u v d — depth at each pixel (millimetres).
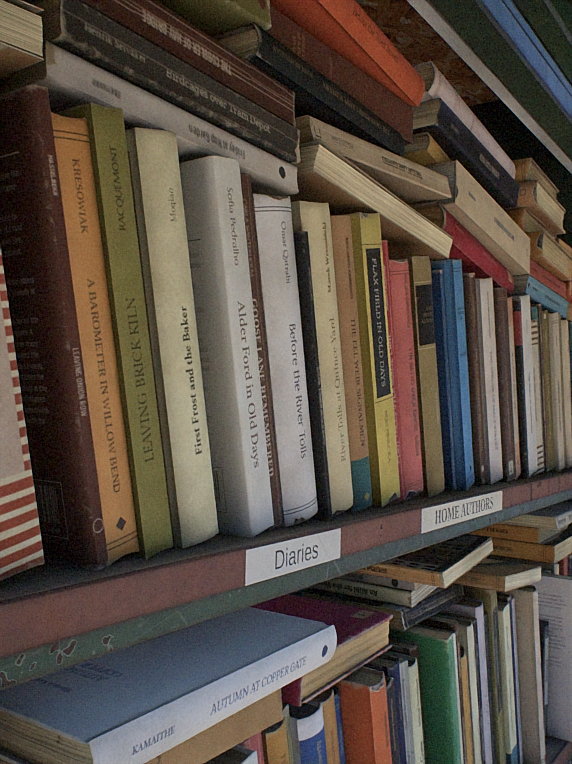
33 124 311
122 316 349
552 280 966
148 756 339
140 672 389
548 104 792
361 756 555
